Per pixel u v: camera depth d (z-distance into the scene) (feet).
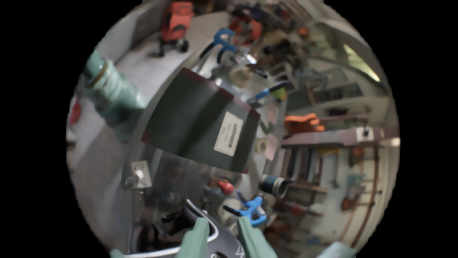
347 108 3.111
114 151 1.821
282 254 3.914
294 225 5.010
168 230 0.483
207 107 0.793
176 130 0.655
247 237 0.172
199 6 2.347
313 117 2.287
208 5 2.459
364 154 2.507
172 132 0.638
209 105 0.803
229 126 0.904
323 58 4.487
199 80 0.749
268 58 0.683
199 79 0.748
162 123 0.597
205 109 0.783
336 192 3.779
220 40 0.599
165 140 0.609
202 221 0.242
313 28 3.541
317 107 4.942
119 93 0.712
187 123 0.702
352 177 2.947
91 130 0.998
